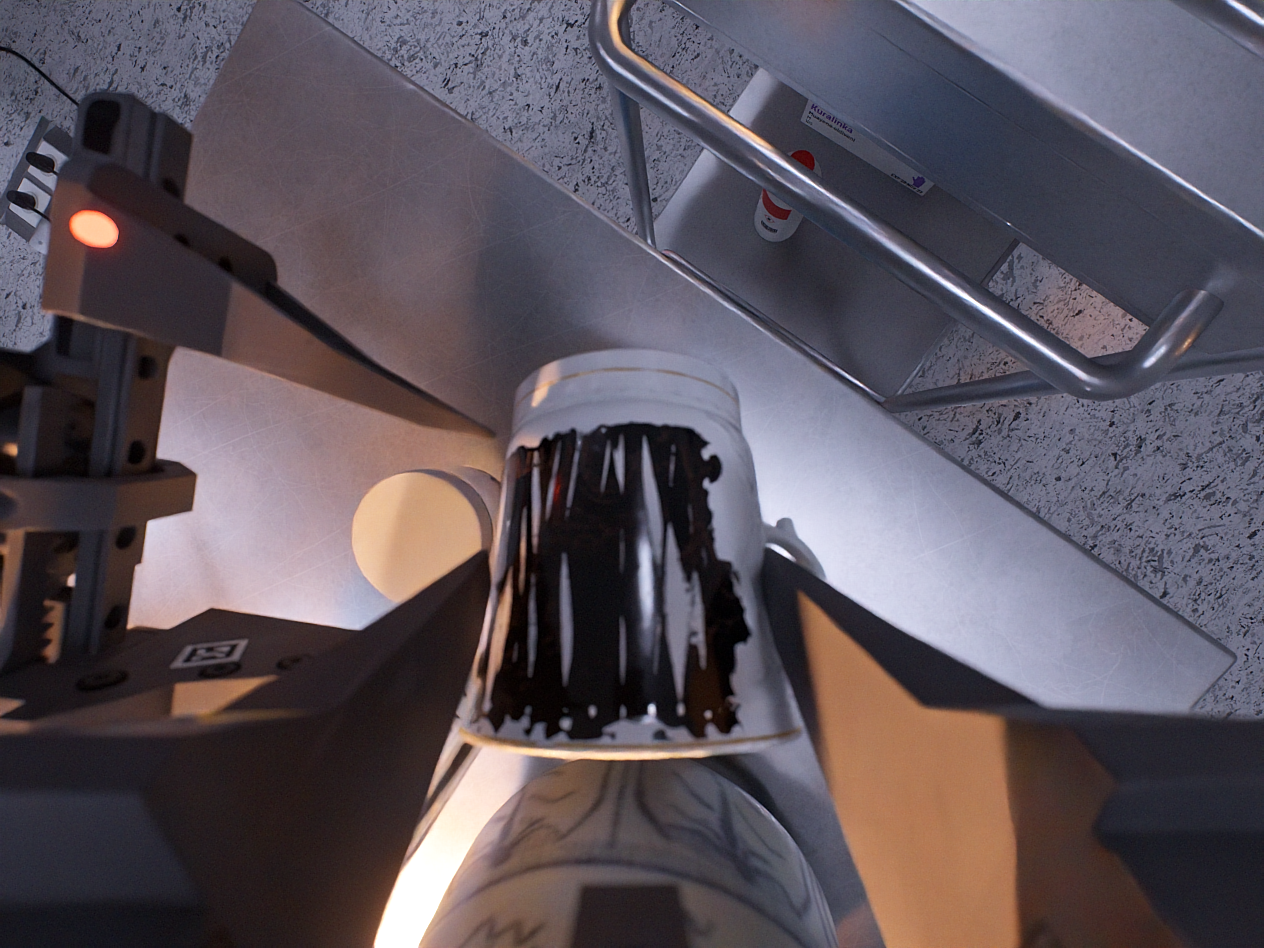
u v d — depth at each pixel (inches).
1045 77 8.84
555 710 4.03
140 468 4.96
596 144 44.05
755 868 7.50
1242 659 41.67
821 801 10.12
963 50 9.03
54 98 48.87
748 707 4.20
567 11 43.53
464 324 10.18
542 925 6.15
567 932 5.99
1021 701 2.75
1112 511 41.89
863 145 30.99
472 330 10.17
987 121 10.01
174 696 4.54
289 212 10.39
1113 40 8.70
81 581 4.78
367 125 10.10
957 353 42.26
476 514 8.34
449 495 8.35
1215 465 40.89
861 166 32.17
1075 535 42.31
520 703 4.19
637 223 29.29
